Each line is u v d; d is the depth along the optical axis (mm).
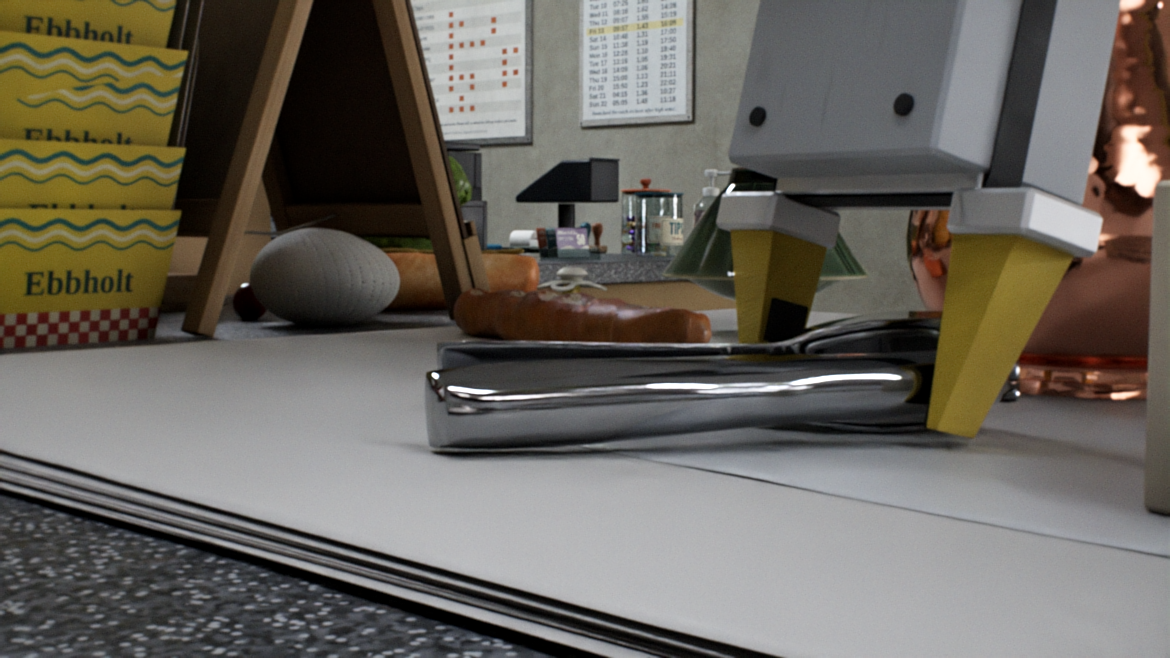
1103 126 484
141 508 321
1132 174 477
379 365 612
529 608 238
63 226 779
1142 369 500
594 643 224
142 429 420
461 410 366
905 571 252
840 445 393
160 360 631
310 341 732
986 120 378
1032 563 258
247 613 250
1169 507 297
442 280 988
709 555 264
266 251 926
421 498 316
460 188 1192
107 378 558
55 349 763
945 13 374
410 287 1091
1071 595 236
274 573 279
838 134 399
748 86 437
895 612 225
